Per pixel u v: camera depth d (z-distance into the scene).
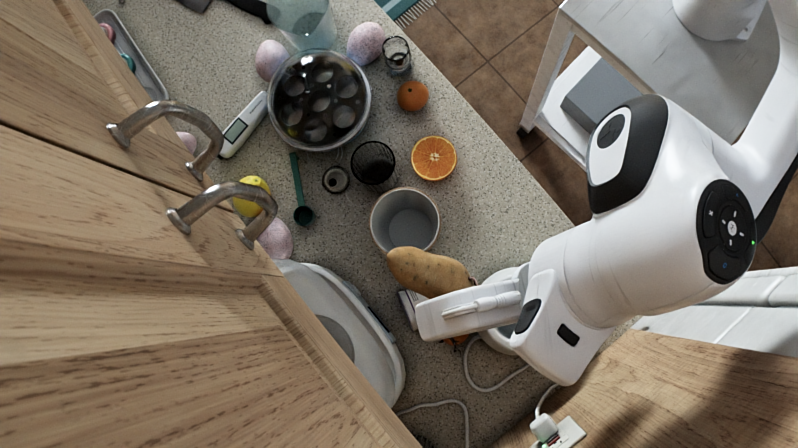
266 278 0.487
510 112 1.960
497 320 0.543
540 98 1.553
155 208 0.364
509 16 1.987
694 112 1.042
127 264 0.276
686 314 0.895
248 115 1.052
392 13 2.018
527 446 0.832
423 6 2.013
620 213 0.459
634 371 0.771
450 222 1.031
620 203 0.462
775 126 0.487
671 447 0.499
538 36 1.973
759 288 0.733
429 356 1.015
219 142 0.497
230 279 0.413
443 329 0.552
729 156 0.482
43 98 0.312
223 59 1.091
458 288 0.661
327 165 1.057
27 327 0.178
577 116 1.678
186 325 0.294
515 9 1.988
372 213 0.931
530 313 0.506
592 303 0.483
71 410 0.165
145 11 1.116
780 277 0.711
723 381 0.532
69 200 0.260
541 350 0.492
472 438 0.997
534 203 1.021
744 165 0.491
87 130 0.346
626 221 0.447
